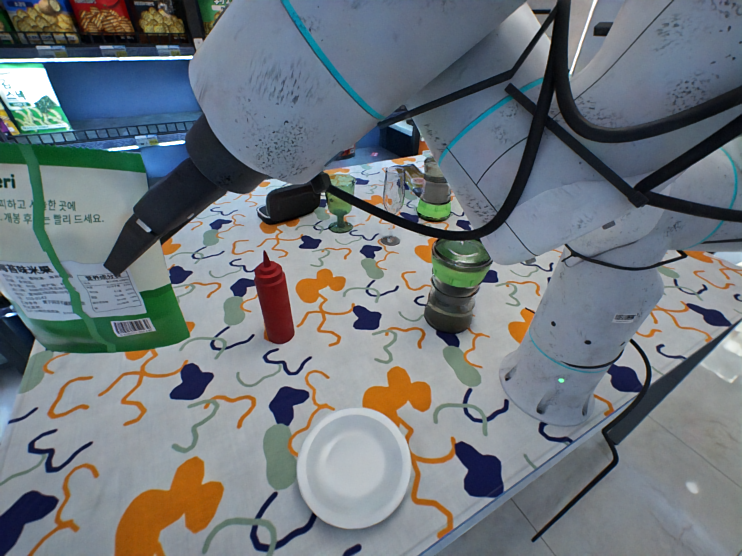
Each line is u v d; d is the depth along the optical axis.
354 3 0.142
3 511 0.435
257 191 1.262
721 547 1.105
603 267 0.393
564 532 1.128
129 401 0.563
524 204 0.202
